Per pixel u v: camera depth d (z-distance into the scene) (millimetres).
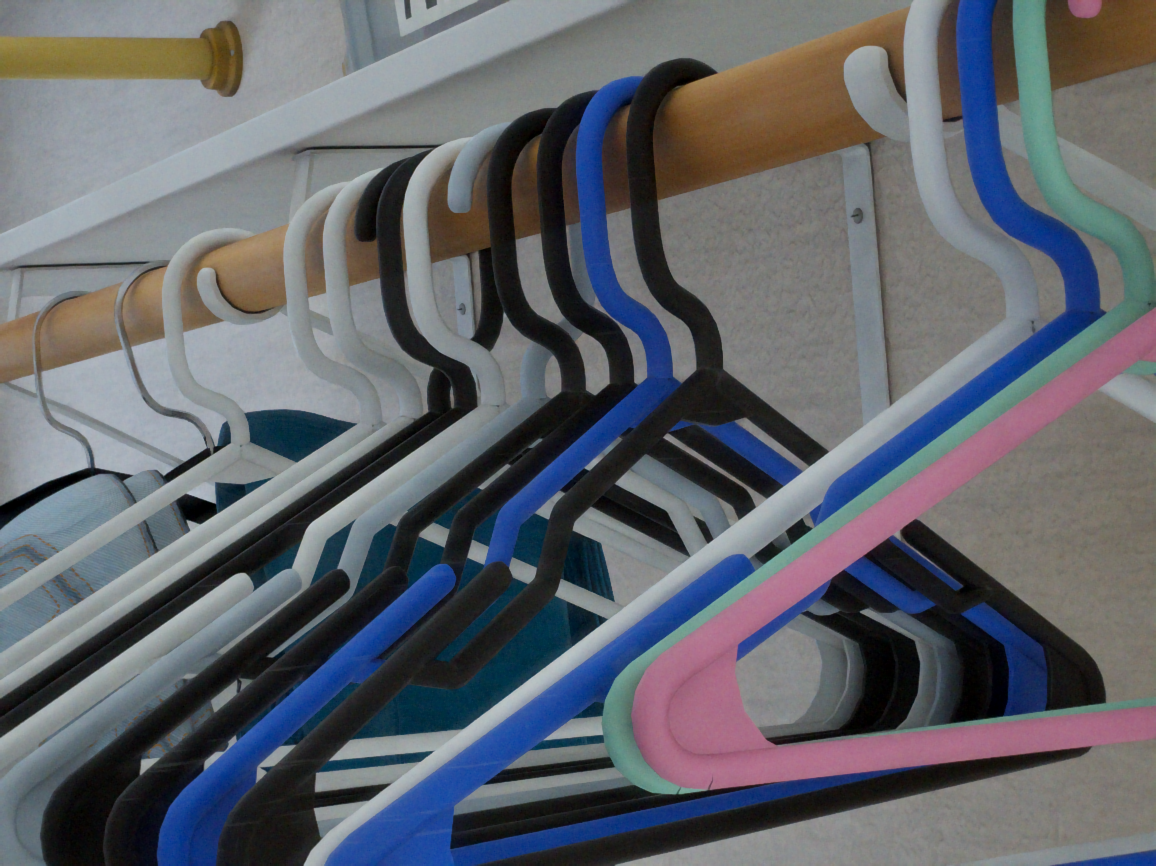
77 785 804
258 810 699
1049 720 623
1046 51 658
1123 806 1201
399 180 1005
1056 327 681
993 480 1273
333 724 723
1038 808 1256
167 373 2303
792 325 1421
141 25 2312
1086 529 1213
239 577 940
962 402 668
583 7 956
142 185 1389
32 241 1567
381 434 1052
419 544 1309
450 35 1054
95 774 808
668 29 984
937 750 610
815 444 886
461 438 983
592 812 880
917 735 610
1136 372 665
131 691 863
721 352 853
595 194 862
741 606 594
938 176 695
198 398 1223
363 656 778
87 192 2471
